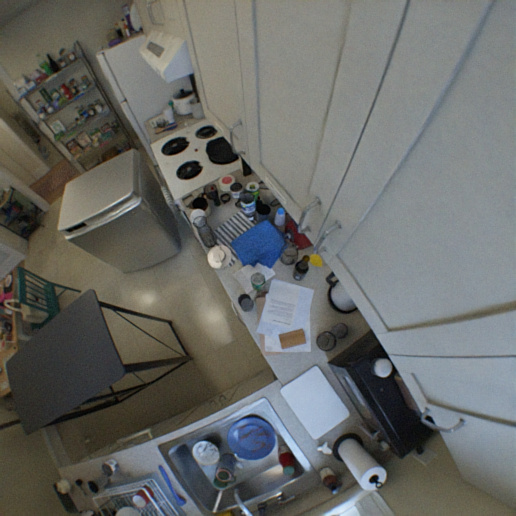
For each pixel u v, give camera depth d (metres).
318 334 0.950
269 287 1.040
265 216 1.064
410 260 0.300
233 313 1.902
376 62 0.161
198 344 1.810
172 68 0.602
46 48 0.967
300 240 1.018
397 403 0.588
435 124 0.157
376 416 0.581
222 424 0.814
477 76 0.089
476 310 0.206
